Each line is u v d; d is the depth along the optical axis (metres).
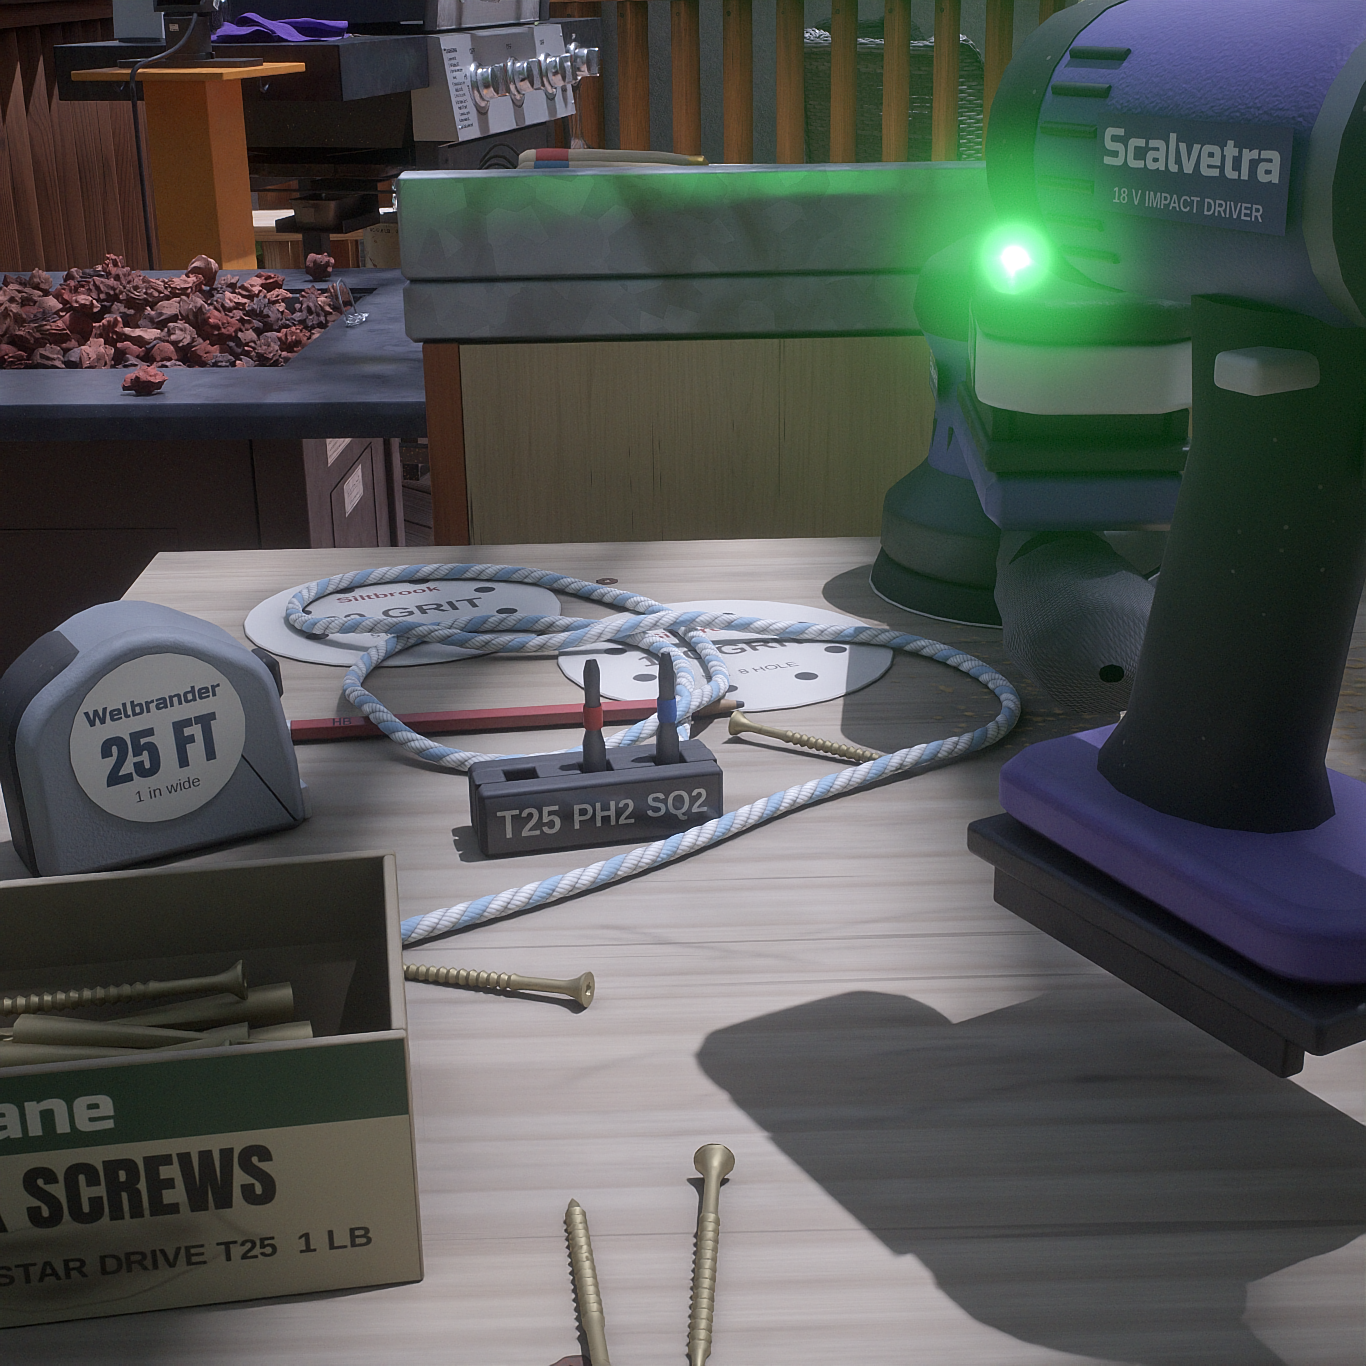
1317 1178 0.413
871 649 0.730
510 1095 0.449
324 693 0.699
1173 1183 0.413
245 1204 0.373
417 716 0.657
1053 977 0.497
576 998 0.484
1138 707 0.420
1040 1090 0.447
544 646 0.728
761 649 0.732
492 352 0.958
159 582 0.829
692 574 0.828
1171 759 0.410
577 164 1.262
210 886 0.437
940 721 0.664
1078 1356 0.362
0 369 1.996
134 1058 0.360
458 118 3.262
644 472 0.980
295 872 0.440
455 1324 0.373
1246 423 0.375
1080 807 0.421
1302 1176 0.414
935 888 0.545
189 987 0.426
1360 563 0.383
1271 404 0.369
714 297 0.952
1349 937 0.366
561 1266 0.389
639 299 0.951
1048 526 0.635
